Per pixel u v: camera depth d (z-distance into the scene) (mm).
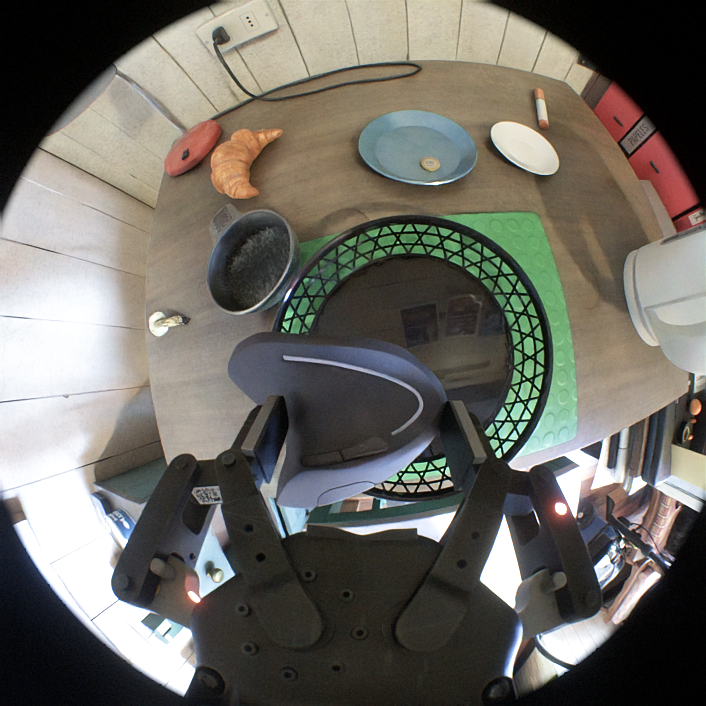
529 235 214
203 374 282
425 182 217
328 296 248
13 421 140
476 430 96
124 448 409
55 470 210
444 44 200
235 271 267
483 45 178
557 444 210
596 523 618
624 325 194
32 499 132
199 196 289
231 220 228
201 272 284
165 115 206
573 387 207
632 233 182
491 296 222
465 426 93
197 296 284
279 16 126
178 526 54
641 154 165
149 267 305
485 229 223
